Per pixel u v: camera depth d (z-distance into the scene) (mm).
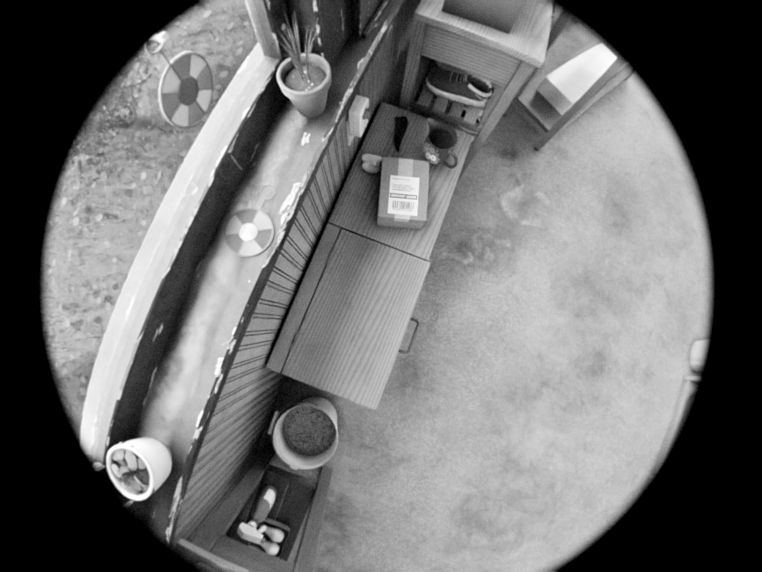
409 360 1382
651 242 1530
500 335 1418
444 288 1434
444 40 748
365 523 1274
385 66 924
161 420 446
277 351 905
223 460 832
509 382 1390
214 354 464
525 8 695
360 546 1258
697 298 1506
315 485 1139
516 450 1349
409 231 974
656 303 1483
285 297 872
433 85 982
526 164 1544
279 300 826
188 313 471
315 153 517
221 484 892
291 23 434
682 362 1448
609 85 1491
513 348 1412
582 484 1338
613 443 1372
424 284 1432
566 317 1445
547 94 1411
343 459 1310
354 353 915
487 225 1486
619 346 1440
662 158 1619
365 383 905
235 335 473
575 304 1456
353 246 959
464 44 737
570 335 1434
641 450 1372
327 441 1167
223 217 494
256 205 499
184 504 617
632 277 1494
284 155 514
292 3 393
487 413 1367
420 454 1329
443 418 1355
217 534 678
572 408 1387
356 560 1247
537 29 684
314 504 994
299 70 431
